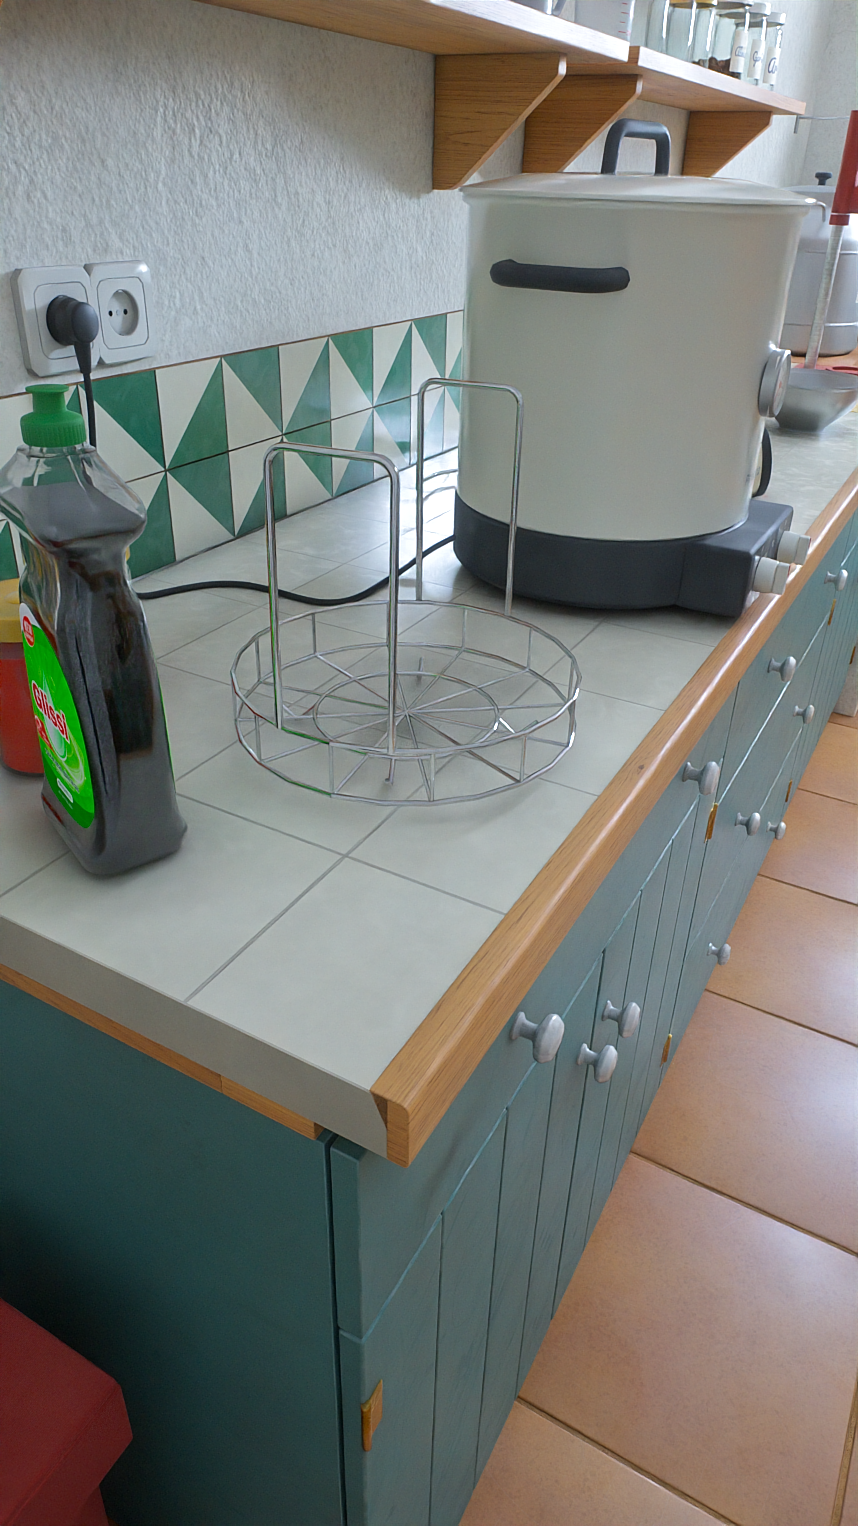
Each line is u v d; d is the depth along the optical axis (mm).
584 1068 943
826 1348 1248
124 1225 667
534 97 1220
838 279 2418
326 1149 509
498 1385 983
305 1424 663
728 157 2097
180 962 537
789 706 1661
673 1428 1162
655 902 1042
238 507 1144
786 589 1068
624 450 888
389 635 589
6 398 841
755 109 1990
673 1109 1562
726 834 1392
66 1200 697
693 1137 1517
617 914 890
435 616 967
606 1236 1371
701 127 2098
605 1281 1315
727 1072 1631
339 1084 473
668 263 813
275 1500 749
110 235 899
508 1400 1055
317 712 754
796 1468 1130
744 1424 1168
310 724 771
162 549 1053
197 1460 795
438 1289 695
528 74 1212
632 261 813
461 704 808
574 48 1148
